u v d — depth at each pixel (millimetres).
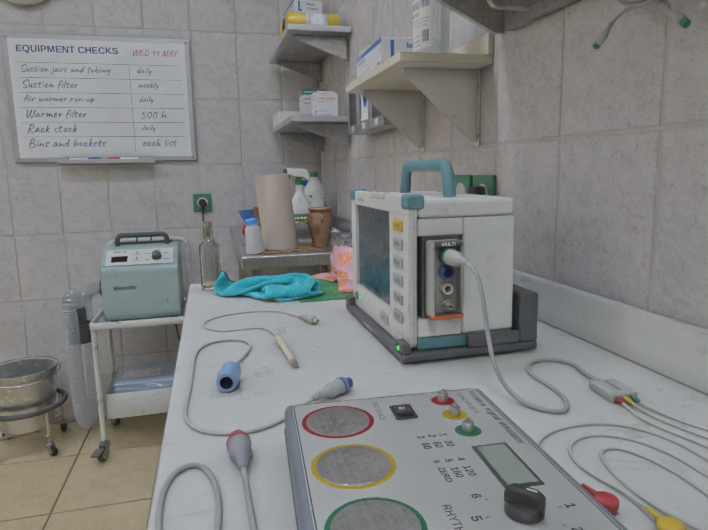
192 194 2616
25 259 2478
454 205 716
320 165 2750
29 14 2343
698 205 631
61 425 2511
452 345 745
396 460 401
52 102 2398
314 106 2085
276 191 1782
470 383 661
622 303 747
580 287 843
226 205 2663
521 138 978
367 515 336
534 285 932
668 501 422
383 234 830
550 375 682
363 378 684
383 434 441
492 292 749
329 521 332
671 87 657
